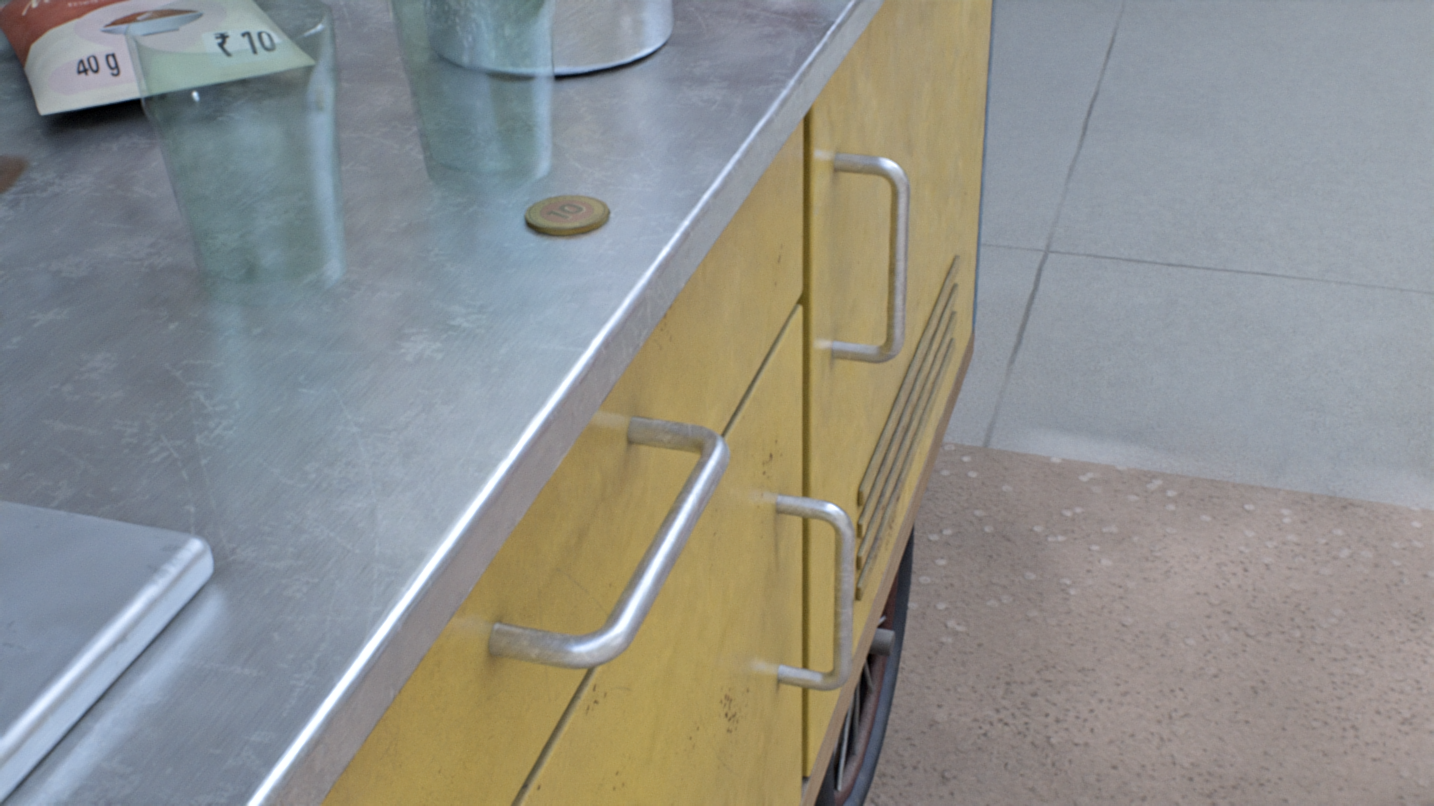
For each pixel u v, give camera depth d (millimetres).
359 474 403
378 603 359
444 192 546
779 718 897
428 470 403
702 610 712
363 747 414
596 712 590
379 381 441
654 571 509
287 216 533
